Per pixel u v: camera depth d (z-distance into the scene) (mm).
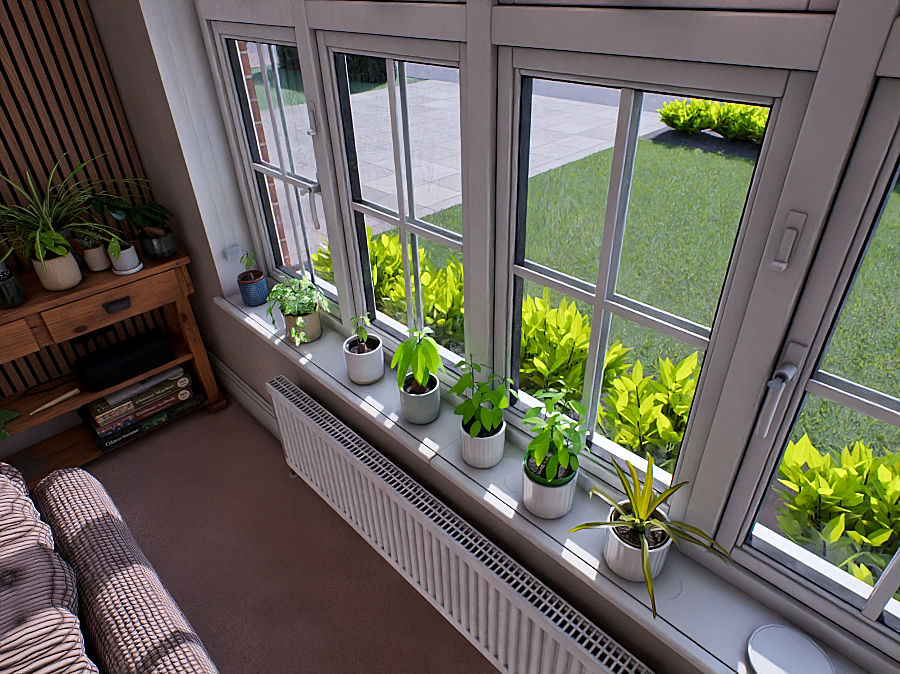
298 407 1791
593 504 1317
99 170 2161
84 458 2244
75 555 1147
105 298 2019
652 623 1078
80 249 1986
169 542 1978
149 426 2352
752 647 1021
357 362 1663
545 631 1212
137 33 1755
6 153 1944
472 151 1160
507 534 1383
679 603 1110
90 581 1095
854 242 765
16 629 936
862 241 760
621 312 1091
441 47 1133
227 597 1798
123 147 2181
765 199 816
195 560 1914
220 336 2449
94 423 2232
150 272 2092
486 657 1499
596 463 1314
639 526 1126
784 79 741
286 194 1875
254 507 2097
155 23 1700
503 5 992
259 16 1521
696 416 1055
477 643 1505
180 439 2413
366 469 1569
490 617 1382
